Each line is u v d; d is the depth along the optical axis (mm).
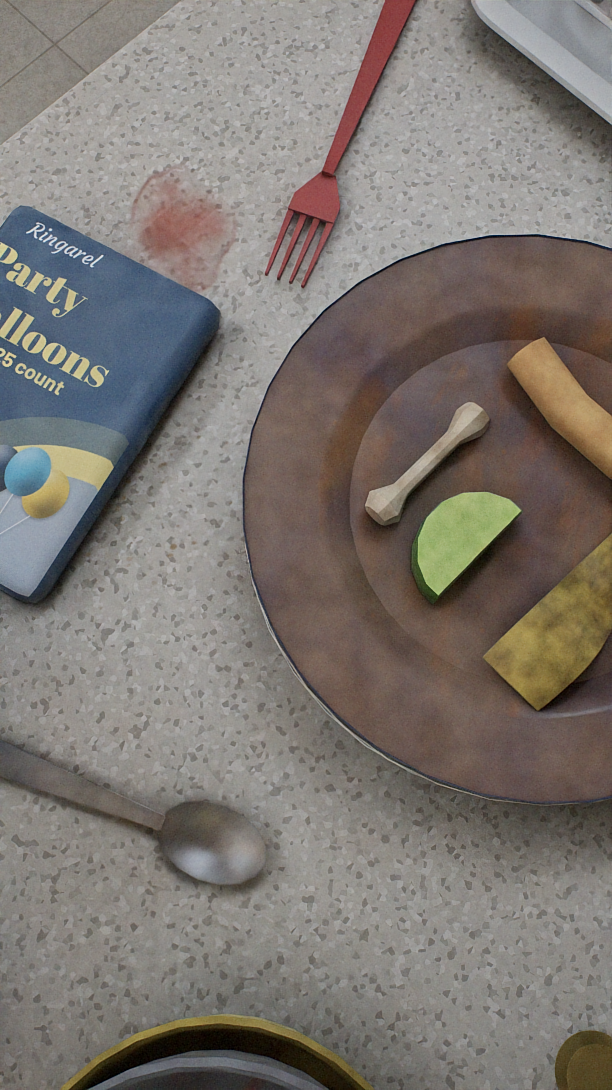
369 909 366
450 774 337
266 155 451
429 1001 358
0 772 375
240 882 360
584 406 363
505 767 338
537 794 335
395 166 449
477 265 388
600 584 362
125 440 393
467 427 368
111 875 369
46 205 444
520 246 390
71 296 408
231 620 395
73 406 395
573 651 341
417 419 384
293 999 358
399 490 362
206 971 361
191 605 396
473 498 359
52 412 394
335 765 380
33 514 383
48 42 1554
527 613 344
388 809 376
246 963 361
